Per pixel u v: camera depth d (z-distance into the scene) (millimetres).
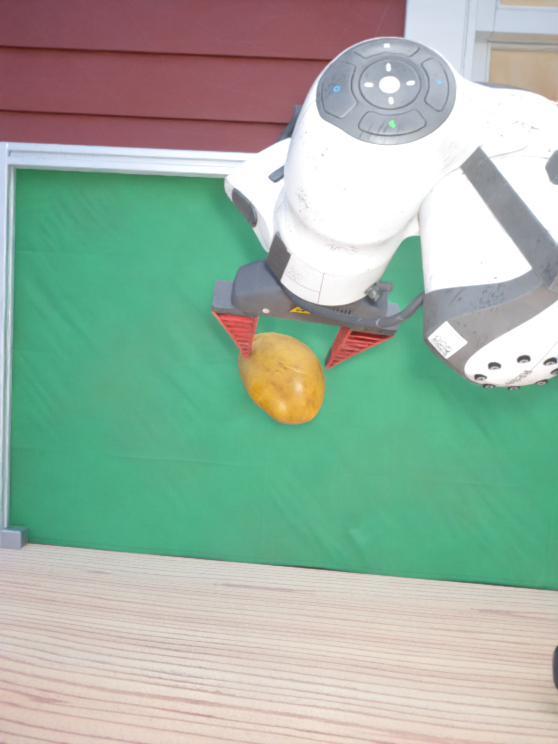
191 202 1001
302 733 647
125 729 637
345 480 1023
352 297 513
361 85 372
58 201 1017
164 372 1028
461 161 409
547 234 346
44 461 1059
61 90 1197
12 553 1027
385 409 1005
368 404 1007
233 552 1045
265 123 1187
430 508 1014
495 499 1009
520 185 398
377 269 485
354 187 390
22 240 1028
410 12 1132
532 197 395
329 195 403
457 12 1128
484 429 1000
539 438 994
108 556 1037
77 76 1196
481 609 933
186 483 1044
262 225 509
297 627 852
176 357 1025
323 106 380
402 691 726
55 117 1209
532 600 971
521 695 732
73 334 1034
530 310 366
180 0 1175
